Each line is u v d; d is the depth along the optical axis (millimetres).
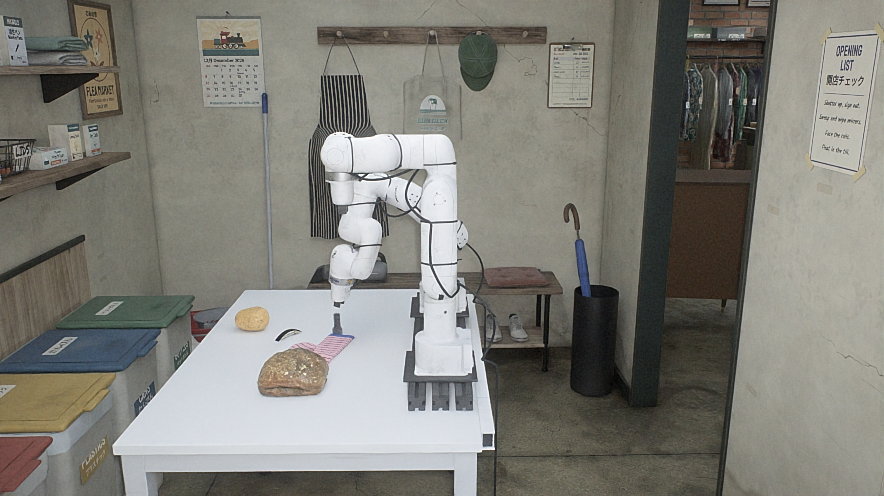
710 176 3911
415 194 1896
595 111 3477
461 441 1476
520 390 3280
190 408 1620
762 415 1905
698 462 2682
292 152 3490
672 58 2735
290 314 2232
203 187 3523
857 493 1485
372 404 1638
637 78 3008
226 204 3548
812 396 1656
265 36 3347
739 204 3735
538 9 3347
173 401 1654
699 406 3123
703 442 2825
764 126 1880
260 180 3522
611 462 2683
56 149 2294
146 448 1466
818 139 1619
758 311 1923
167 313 2606
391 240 3618
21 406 1890
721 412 3069
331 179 1594
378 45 3371
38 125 2495
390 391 1703
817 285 1631
